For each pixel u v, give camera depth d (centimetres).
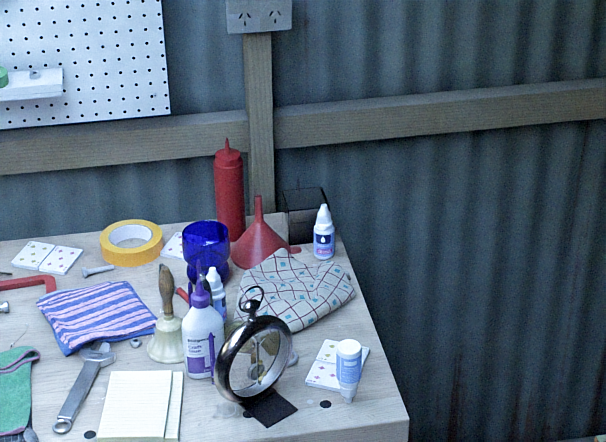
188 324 166.2
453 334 249.7
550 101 214.6
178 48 201.5
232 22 188.9
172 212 219.3
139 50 188.7
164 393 166.3
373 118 209.7
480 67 213.6
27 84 182.3
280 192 221.4
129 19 185.4
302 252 201.3
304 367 173.8
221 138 206.3
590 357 262.3
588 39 214.3
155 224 204.4
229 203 199.5
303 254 200.7
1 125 191.8
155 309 187.2
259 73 197.7
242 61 204.1
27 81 183.3
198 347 167.9
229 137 206.5
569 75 219.0
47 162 202.7
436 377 257.6
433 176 225.4
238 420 163.7
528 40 213.5
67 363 175.4
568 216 237.7
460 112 212.4
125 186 214.9
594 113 217.9
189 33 200.2
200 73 204.0
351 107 208.8
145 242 199.3
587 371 264.8
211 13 198.4
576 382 266.7
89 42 186.4
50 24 183.5
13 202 212.0
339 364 161.4
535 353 257.9
